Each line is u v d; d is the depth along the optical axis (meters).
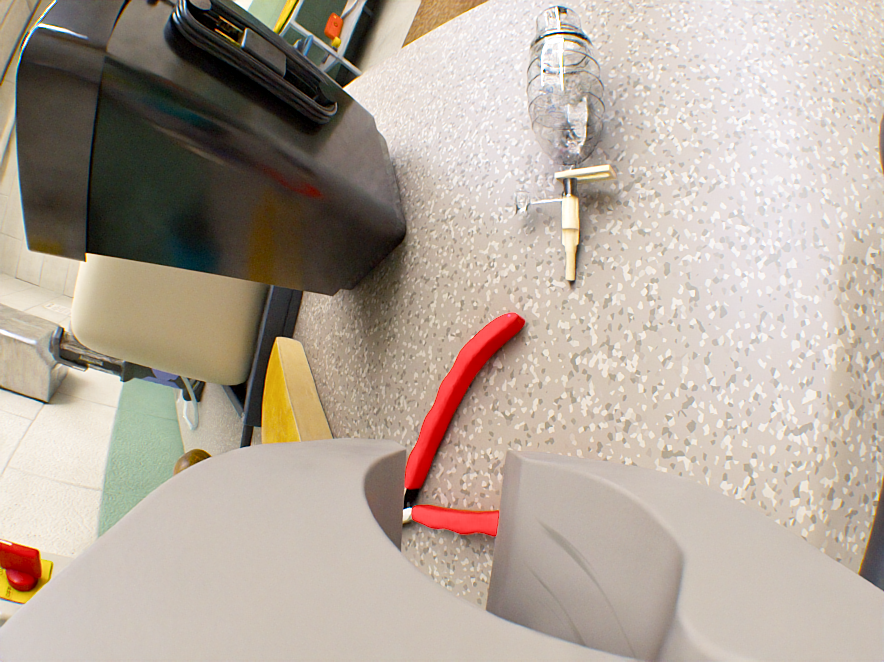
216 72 0.120
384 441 0.085
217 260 0.177
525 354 0.156
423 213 0.227
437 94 0.244
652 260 0.119
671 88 0.117
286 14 2.054
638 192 0.127
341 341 0.270
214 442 0.514
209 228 0.155
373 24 2.801
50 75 0.056
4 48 0.762
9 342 0.465
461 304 0.189
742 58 0.088
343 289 0.264
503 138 0.188
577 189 0.149
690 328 0.105
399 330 0.222
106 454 0.566
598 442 0.124
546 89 0.127
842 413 0.054
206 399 0.605
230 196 0.144
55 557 0.214
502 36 0.204
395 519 0.064
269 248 0.185
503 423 0.157
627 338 0.123
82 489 0.424
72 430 0.550
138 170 0.109
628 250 0.128
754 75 0.085
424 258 0.218
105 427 0.654
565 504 0.053
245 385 0.392
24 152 0.067
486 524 0.138
